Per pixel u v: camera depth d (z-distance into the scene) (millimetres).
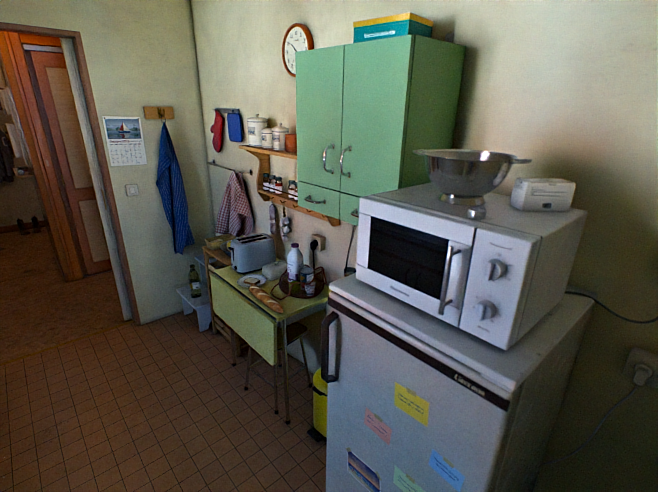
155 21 2446
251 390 2326
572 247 876
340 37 1604
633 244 994
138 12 2369
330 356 1146
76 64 2336
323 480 1776
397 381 936
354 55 1186
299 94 1439
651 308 997
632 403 1085
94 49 2274
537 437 1049
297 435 2015
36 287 3547
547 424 1106
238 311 2035
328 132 1364
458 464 844
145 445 1938
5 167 4689
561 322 892
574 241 872
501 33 1118
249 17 2075
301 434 2022
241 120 2409
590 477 1230
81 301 3316
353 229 1780
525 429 887
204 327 2919
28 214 5101
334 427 1230
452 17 1218
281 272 2167
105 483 1741
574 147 1044
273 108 2106
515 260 698
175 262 3027
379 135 1185
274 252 2296
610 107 963
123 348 2696
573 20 979
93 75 2308
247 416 2131
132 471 1800
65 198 3493
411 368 887
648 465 1092
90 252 3737
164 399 2241
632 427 1100
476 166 822
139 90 2499
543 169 1118
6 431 2002
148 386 2341
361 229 999
